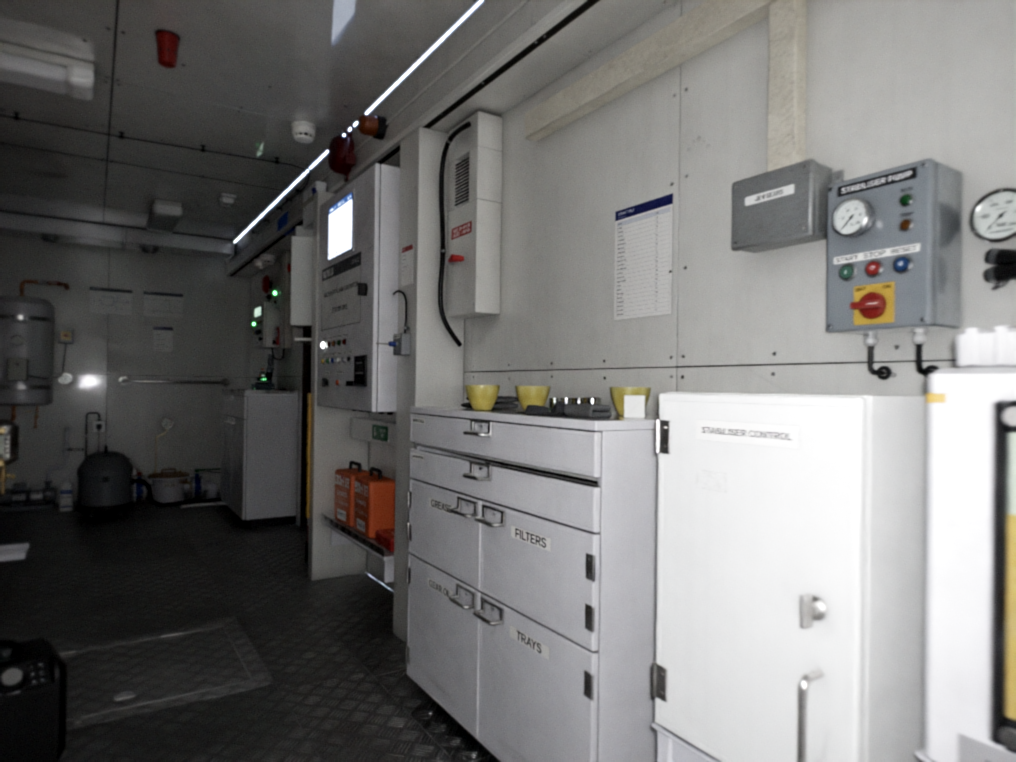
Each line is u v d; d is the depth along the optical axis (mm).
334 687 2136
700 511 940
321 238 3250
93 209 4625
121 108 2909
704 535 933
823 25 1316
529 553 1521
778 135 1353
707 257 1557
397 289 2687
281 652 2409
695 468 949
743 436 879
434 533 1941
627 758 1374
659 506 1007
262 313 5054
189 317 5805
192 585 3189
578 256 1972
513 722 1567
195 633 2578
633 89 1781
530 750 1505
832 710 769
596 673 1330
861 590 748
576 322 1976
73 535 4185
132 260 5567
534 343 2162
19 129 3170
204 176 3851
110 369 5484
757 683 856
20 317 4791
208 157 3525
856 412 749
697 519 944
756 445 862
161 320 5687
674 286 1644
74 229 4935
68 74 2448
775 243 1344
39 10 2147
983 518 640
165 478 5313
